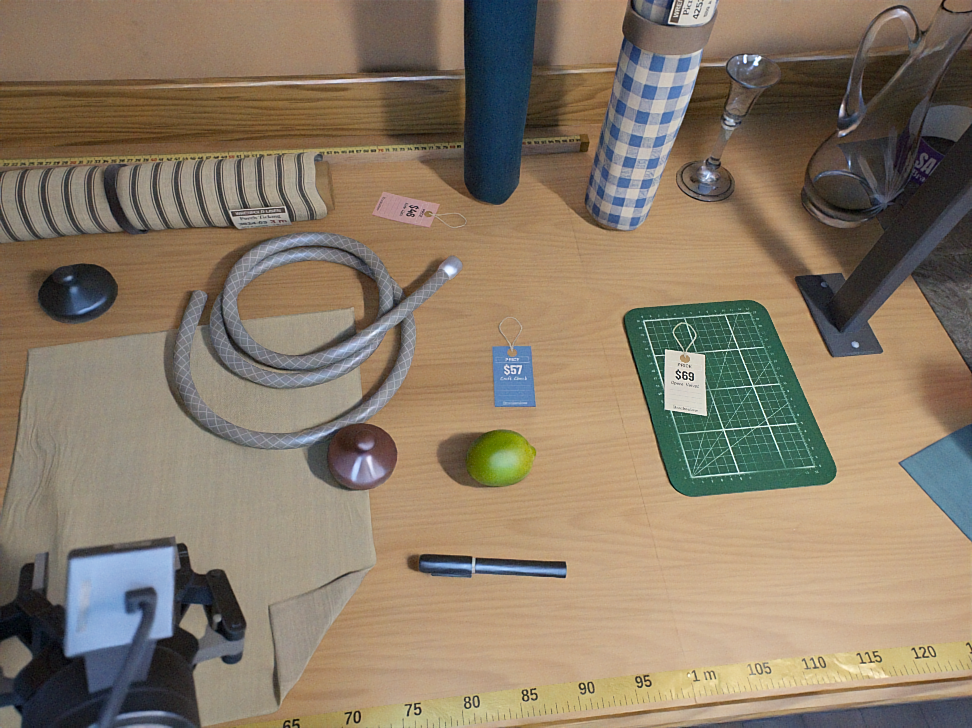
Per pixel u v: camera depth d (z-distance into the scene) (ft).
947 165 1.993
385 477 2.124
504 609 1.977
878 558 2.098
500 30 2.209
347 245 2.612
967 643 1.972
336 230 2.787
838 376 2.462
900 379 2.463
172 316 2.521
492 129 2.529
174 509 2.113
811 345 2.535
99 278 2.521
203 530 2.079
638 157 2.455
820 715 4.518
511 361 2.451
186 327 2.426
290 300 2.579
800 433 2.314
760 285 2.690
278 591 1.985
